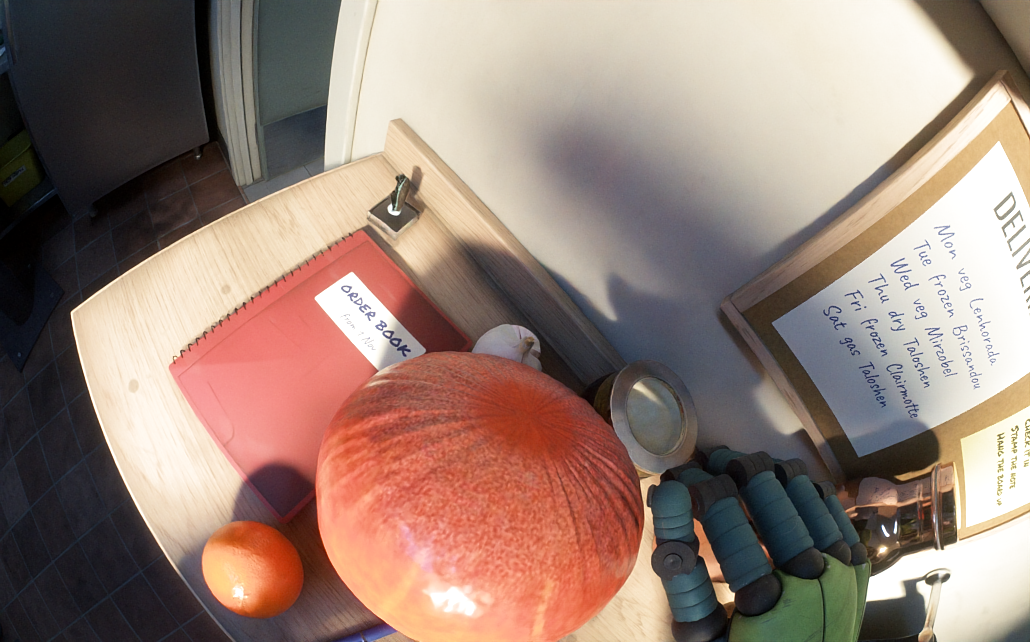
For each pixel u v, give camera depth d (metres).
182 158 1.193
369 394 0.160
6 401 0.428
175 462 0.187
